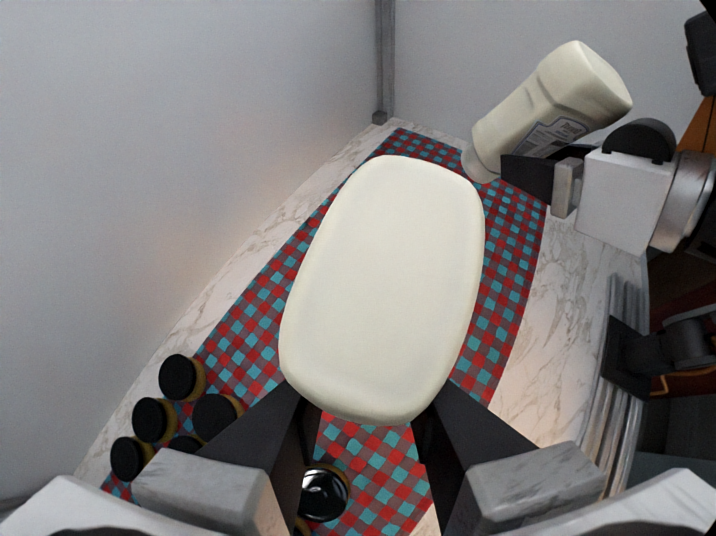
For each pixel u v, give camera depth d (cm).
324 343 5.1
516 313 42.6
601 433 27.1
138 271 34.8
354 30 46.0
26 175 15.4
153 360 43.3
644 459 54.8
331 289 5.4
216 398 34.7
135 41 18.2
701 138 5.9
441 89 59.8
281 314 46.6
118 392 37.8
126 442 30.4
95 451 33.1
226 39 27.2
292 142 52.6
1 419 17.7
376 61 59.4
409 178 6.3
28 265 18.6
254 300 48.4
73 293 25.3
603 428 27.4
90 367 30.8
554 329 40.1
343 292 5.4
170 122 28.4
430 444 6.1
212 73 29.1
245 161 44.7
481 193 57.6
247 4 25.7
